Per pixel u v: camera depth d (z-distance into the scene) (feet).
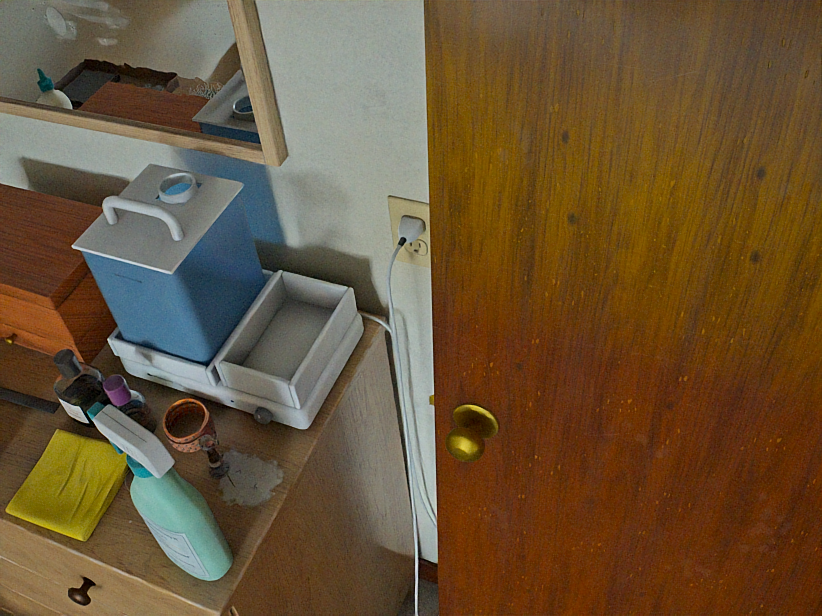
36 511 3.406
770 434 2.997
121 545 3.310
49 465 3.565
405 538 5.458
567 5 2.320
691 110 2.366
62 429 3.735
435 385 3.567
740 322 2.749
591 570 3.967
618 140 2.518
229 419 3.705
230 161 3.819
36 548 3.581
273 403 3.552
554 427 3.435
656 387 3.077
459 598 4.633
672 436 3.200
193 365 3.573
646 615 4.026
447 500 4.071
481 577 4.399
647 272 2.776
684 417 3.114
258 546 3.274
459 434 3.448
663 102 2.385
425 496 5.383
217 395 3.669
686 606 3.853
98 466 3.505
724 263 2.635
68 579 3.761
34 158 4.425
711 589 3.699
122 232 3.356
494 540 4.130
